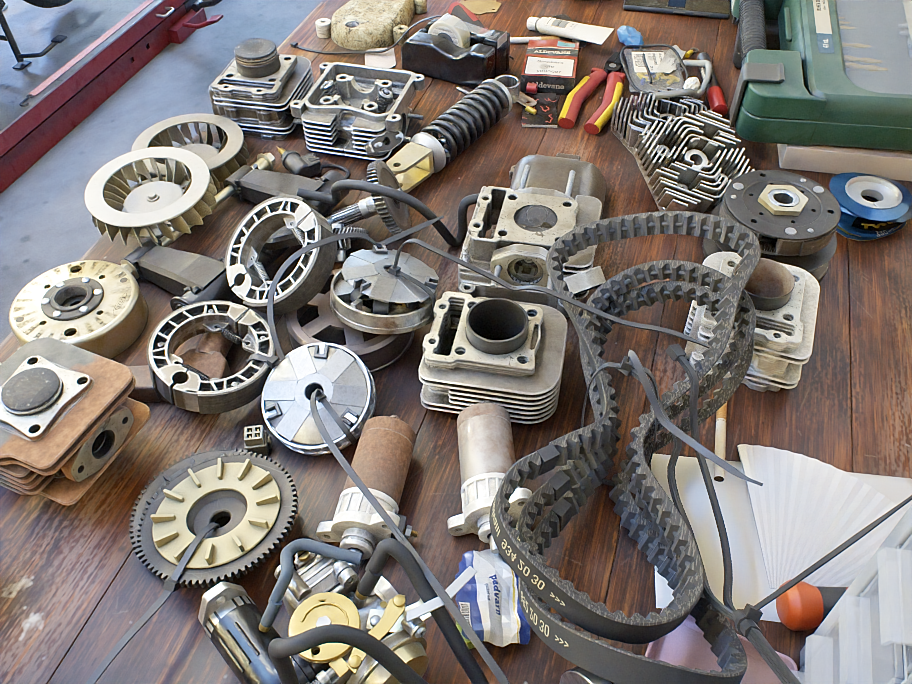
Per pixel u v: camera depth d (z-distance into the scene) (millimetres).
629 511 588
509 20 1149
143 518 578
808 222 734
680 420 667
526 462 539
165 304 768
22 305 722
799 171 897
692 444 529
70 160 2493
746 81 848
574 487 588
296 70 963
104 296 729
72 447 568
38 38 2673
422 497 621
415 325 673
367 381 653
